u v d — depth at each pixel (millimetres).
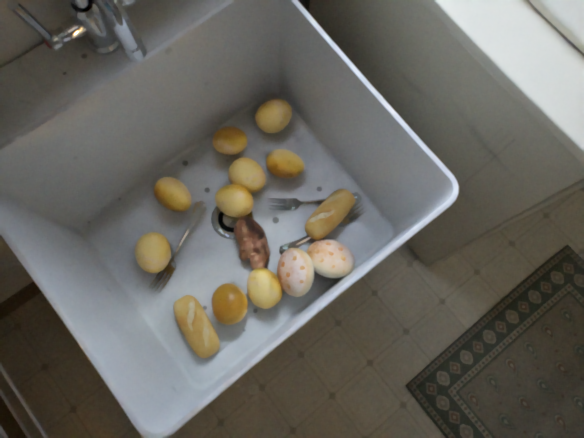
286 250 994
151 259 972
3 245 1207
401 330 1548
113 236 1040
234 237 1044
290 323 866
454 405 1493
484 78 784
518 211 943
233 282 1023
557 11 738
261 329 1002
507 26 758
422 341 1542
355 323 1550
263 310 1011
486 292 1583
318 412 1487
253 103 1117
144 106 881
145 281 1020
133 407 682
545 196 849
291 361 1519
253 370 1510
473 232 1150
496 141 860
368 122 861
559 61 746
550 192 832
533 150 798
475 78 802
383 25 920
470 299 1576
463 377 1512
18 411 1473
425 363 1527
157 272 994
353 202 1034
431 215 744
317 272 972
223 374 977
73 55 792
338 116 946
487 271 1599
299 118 1111
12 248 719
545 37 755
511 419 1488
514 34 755
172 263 1023
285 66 1008
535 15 763
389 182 940
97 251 1031
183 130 1022
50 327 1529
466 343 1536
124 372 735
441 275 1592
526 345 1539
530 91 734
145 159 1015
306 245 1045
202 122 1045
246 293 1018
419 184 849
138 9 814
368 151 932
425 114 992
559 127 725
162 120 948
